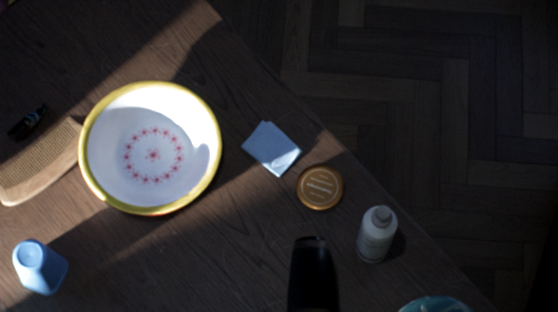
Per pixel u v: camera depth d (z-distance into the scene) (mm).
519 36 2648
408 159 2524
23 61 1623
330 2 2683
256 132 1573
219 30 1643
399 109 2572
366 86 2595
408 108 2574
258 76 1613
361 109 2572
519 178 2506
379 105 2576
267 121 1586
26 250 1407
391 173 2511
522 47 2637
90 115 1537
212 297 1485
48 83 1609
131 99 1558
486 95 2587
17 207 1534
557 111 2572
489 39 2645
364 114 2567
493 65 2618
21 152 1566
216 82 1609
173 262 1504
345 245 1514
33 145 1570
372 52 2630
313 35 2648
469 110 2572
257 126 1582
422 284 1493
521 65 2618
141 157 1557
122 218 1528
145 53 1628
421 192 2493
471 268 2424
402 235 1519
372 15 2669
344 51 2631
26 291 1487
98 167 1522
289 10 2674
